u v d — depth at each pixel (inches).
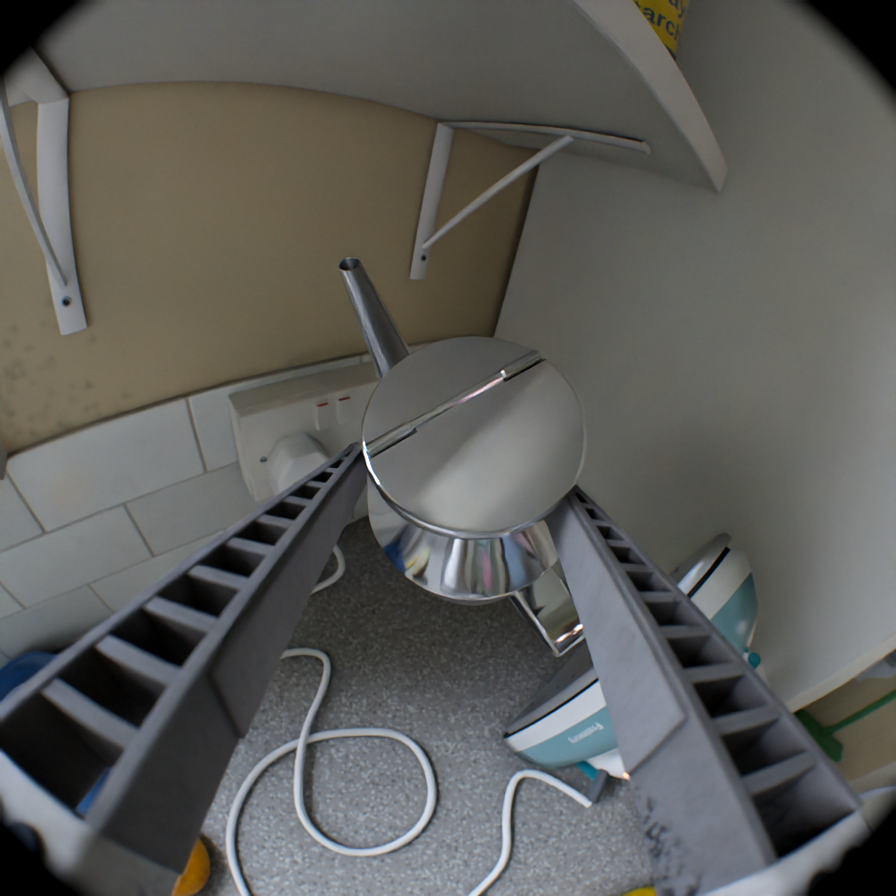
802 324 7.32
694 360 10.39
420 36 3.20
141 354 7.57
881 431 6.02
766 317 8.14
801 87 4.08
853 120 3.43
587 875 6.85
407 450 3.73
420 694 12.20
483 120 7.86
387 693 12.00
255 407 9.66
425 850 7.59
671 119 3.81
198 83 4.54
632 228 10.36
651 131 4.74
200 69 3.83
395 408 3.96
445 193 10.82
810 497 8.28
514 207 13.09
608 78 3.28
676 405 11.35
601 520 3.23
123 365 7.34
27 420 5.81
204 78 4.39
